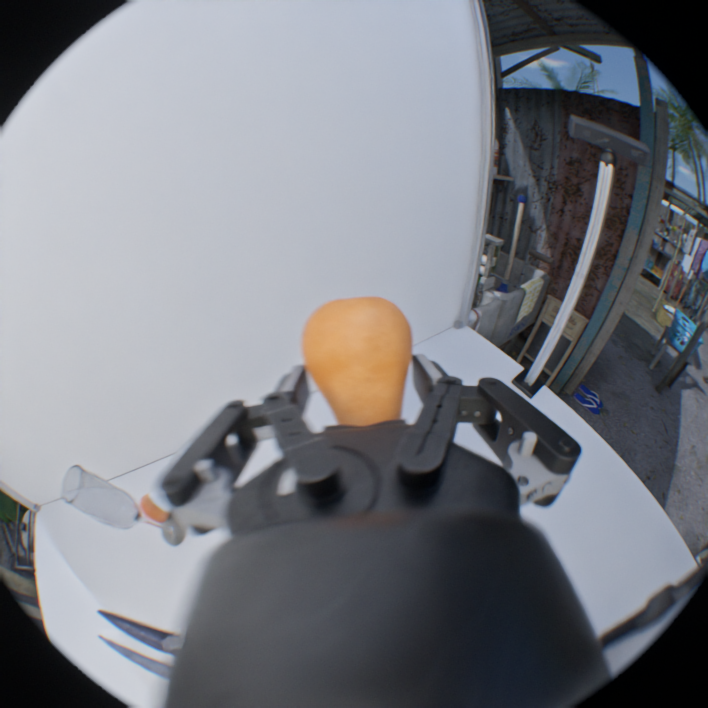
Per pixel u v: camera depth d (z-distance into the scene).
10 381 0.121
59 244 0.125
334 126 0.220
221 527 0.056
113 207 0.152
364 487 0.057
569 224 0.957
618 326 1.840
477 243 0.450
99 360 0.227
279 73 0.147
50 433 0.202
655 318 1.888
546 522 0.245
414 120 0.248
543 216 1.087
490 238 0.877
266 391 0.426
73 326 0.182
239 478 0.087
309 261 0.324
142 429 0.324
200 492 0.062
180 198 0.193
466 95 0.236
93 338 0.209
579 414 1.225
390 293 0.435
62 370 0.191
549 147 0.789
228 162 0.196
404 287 0.443
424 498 0.051
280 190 0.246
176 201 0.193
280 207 0.260
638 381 1.264
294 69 0.149
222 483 0.066
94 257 0.166
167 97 0.109
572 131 0.142
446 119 0.261
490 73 0.197
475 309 0.893
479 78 0.214
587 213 0.812
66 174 0.088
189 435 0.389
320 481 0.051
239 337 0.338
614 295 0.809
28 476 0.171
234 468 0.085
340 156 0.250
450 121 0.265
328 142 0.231
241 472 0.090
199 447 0.073
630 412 1.097
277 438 0.071
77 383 0.216
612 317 0.905
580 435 0.335
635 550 0.130
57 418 0.206
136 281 0.214
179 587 0.204
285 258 0.305
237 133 0.179
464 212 0.399
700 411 0.710
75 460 0.256
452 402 0.080
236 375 0.373
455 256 0.460
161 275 0.230
